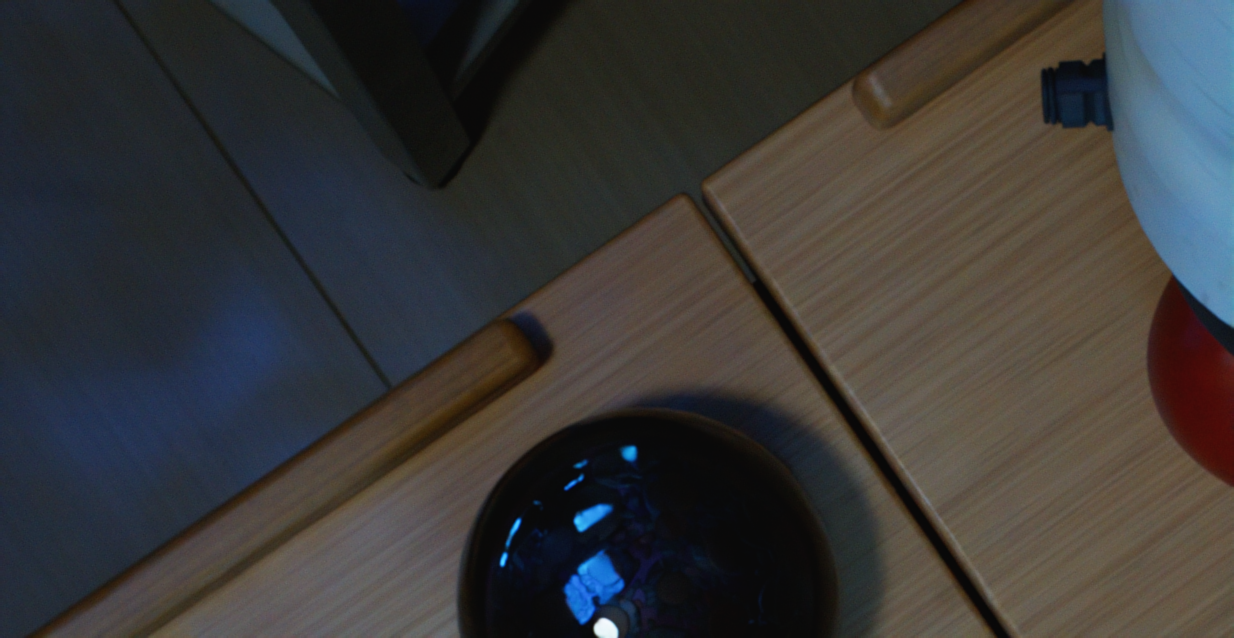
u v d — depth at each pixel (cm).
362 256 147.0
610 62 148.0
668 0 148.2
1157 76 42.0
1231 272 44.9
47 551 145.7
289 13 111.7
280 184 146.8
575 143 147.7
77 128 146.3
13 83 146.2
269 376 146.5
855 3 148.8
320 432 146.6
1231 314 47.2
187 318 146.4
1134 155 45.1
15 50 146.3
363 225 147.0
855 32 148.7
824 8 148.7
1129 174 46.7
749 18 148.4
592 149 147.8
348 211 147.0
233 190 146.7
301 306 146.7
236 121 146.8
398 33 118.6
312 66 133.8
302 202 146.9
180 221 146.5
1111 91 45.3
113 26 146.6
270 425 146.5
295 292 146.7
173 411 146.2
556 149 147.7
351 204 147.0
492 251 147.4
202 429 146.3
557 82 147.8
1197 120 39.3
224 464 146.3
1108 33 43.8
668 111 148.1
